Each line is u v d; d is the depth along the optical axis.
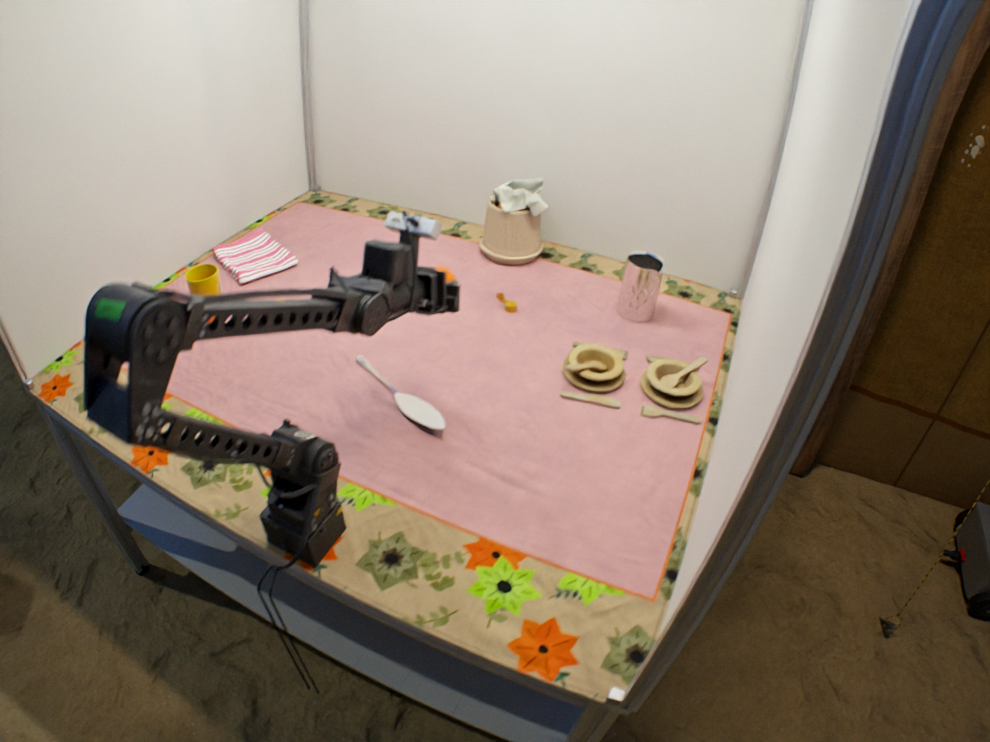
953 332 1.616
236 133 1.543
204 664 1.406
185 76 1.287
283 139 1.737
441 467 1.044
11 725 1.186
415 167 1.756
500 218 1.524
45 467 1.859
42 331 1.140
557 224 1.677
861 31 0.442
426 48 1.514
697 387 1.191
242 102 1.515
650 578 0.887
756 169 1.350
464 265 1.584
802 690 1.423
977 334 1.575
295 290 0.659
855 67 0.451
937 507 1.948
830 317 0.332
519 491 1.012
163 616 1.498
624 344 1.353
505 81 1.489
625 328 1.402
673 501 1.008
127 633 1.432
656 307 1.482
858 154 0.392
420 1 1.433
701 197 1.456
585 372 1.211
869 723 1.320
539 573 0.889
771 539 1.858
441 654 1.286
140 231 1.346
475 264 1.591
